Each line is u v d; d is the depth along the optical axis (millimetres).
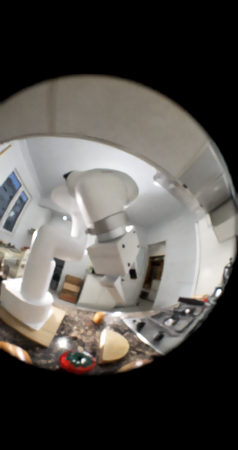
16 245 2193
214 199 186
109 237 148
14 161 1187
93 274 1870
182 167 172
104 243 145
